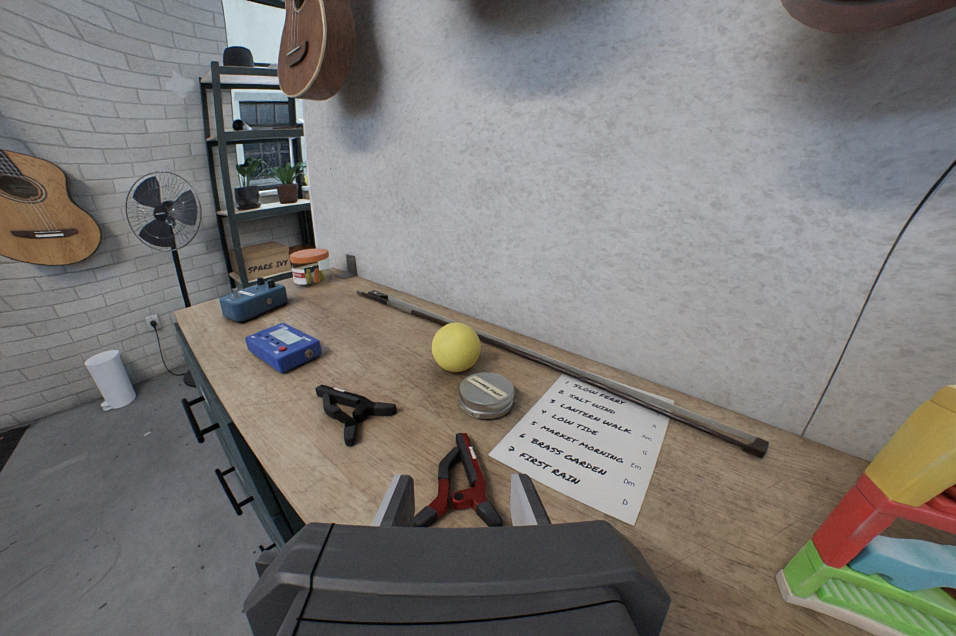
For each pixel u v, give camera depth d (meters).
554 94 0.416
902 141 0.223
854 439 0.304
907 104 0.218
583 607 0.069
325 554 0.081
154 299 1.748
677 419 0.378
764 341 0.352
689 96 0.321
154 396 1.666
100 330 1.533
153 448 1.321
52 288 1.333
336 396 0.400
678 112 0.335
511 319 0.590
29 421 1.382
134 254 1.592
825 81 0.239
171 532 0.979
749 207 0.322
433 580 0.075
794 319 0.323
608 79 0.368
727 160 0.321
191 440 1.409
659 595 0.077
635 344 0.463
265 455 0.320
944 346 0.242
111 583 0.806
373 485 0.299
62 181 1.205
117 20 1.261
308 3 0.473
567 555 0.084
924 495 0.131
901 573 0.151
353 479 0.304
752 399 0.378
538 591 0.074
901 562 0.149
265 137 1.693
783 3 0.193
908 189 0.229
